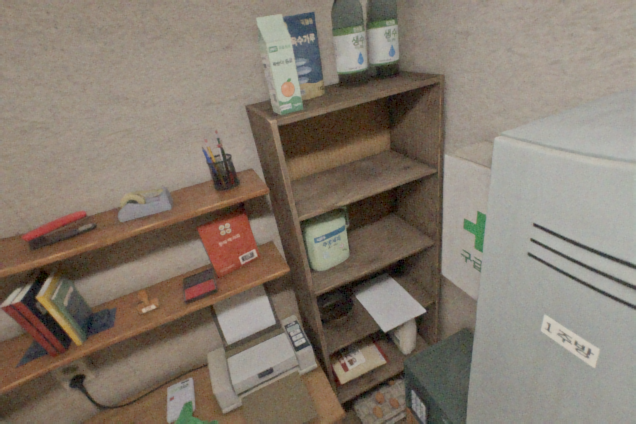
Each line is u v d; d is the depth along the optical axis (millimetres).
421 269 1526
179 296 1177
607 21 688
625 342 414
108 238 925
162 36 973
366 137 1359
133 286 1235
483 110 978
